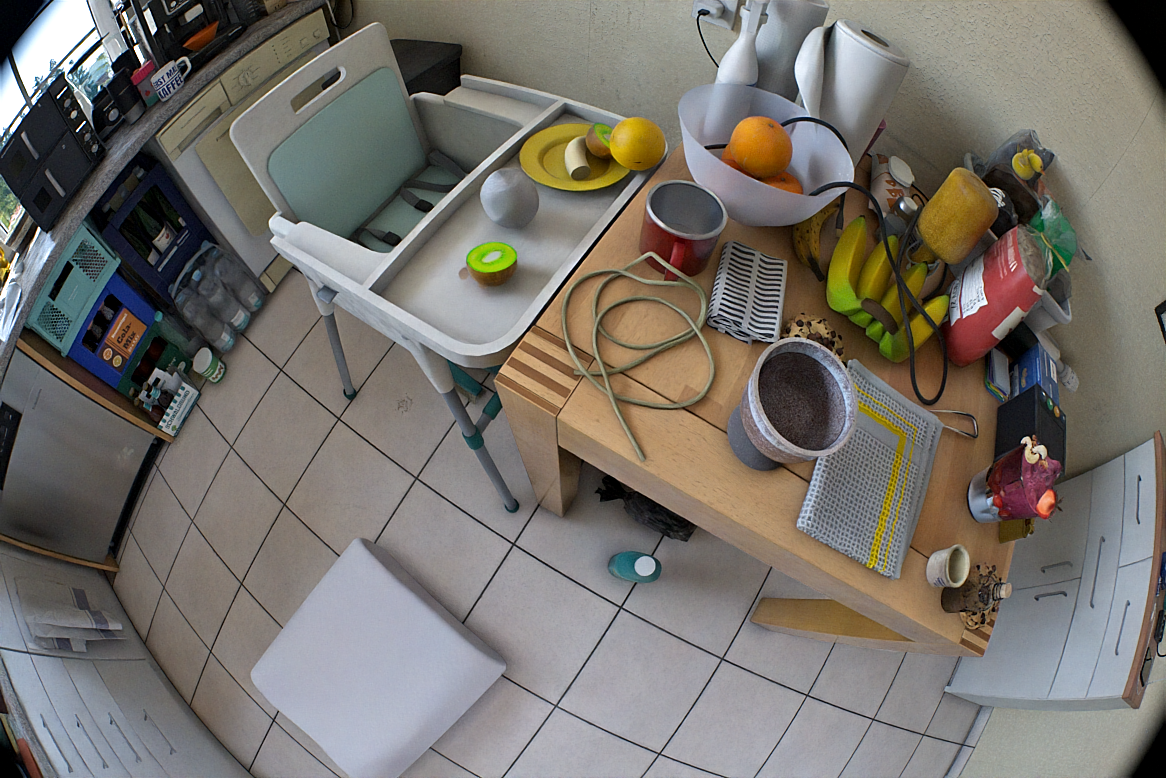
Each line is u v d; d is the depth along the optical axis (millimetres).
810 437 372
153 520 1054
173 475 1116
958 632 347
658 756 915
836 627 652
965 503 402
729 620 1046
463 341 488
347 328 1308
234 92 740
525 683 985
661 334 463
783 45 440
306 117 523
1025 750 492
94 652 557
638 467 421
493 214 497
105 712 419
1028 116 328
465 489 1152
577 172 554
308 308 1334
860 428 421
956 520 395
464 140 740
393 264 502
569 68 878
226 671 913
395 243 746
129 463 965
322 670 835
